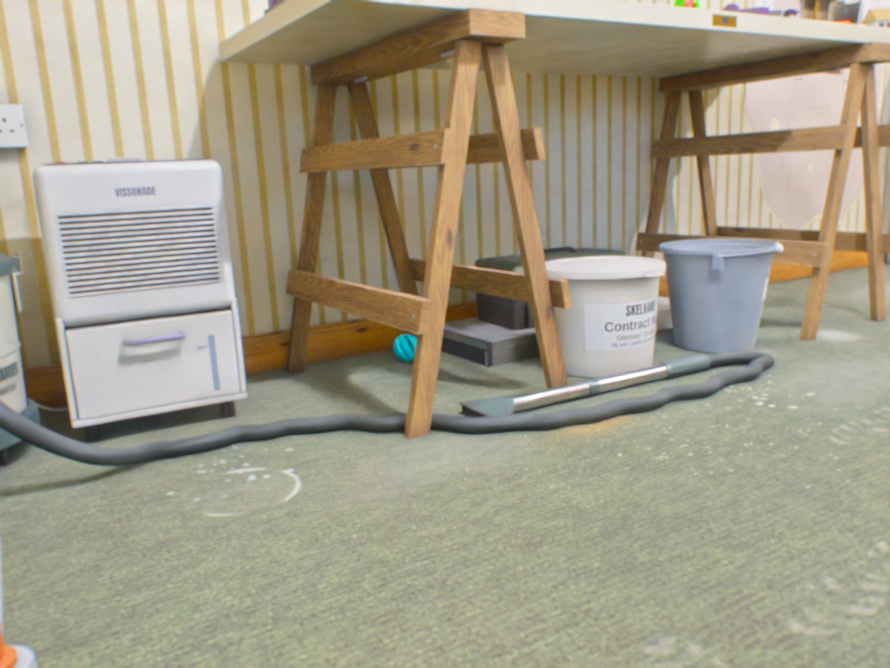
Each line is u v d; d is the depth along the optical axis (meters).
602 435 1.384
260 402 1.688
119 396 1.448
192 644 0.811
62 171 1.342
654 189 2.512
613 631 0.800
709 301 1.897
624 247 2.571
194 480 1.260
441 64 1.962
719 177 2.760
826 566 0.908
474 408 1.503
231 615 0.862
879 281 2.189
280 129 1.898
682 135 2.629
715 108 2.692
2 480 1.298
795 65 2.085
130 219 1.405
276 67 1.868
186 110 1.776
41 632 0.845
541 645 0.782
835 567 0.905
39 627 0.855
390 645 0.794
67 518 1.136
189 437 1.381
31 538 1.076
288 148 1.916
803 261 2.017
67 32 1.626
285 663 0.772
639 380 1.665
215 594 0.907
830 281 2.966
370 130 1.920
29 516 1.149
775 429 1.374
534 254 1.527
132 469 1.322
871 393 1.556
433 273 1.378
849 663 0.733
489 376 1.816
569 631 0.804
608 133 2.454
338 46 1.624
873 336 2.041
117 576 0.960
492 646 0.784
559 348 1.603
